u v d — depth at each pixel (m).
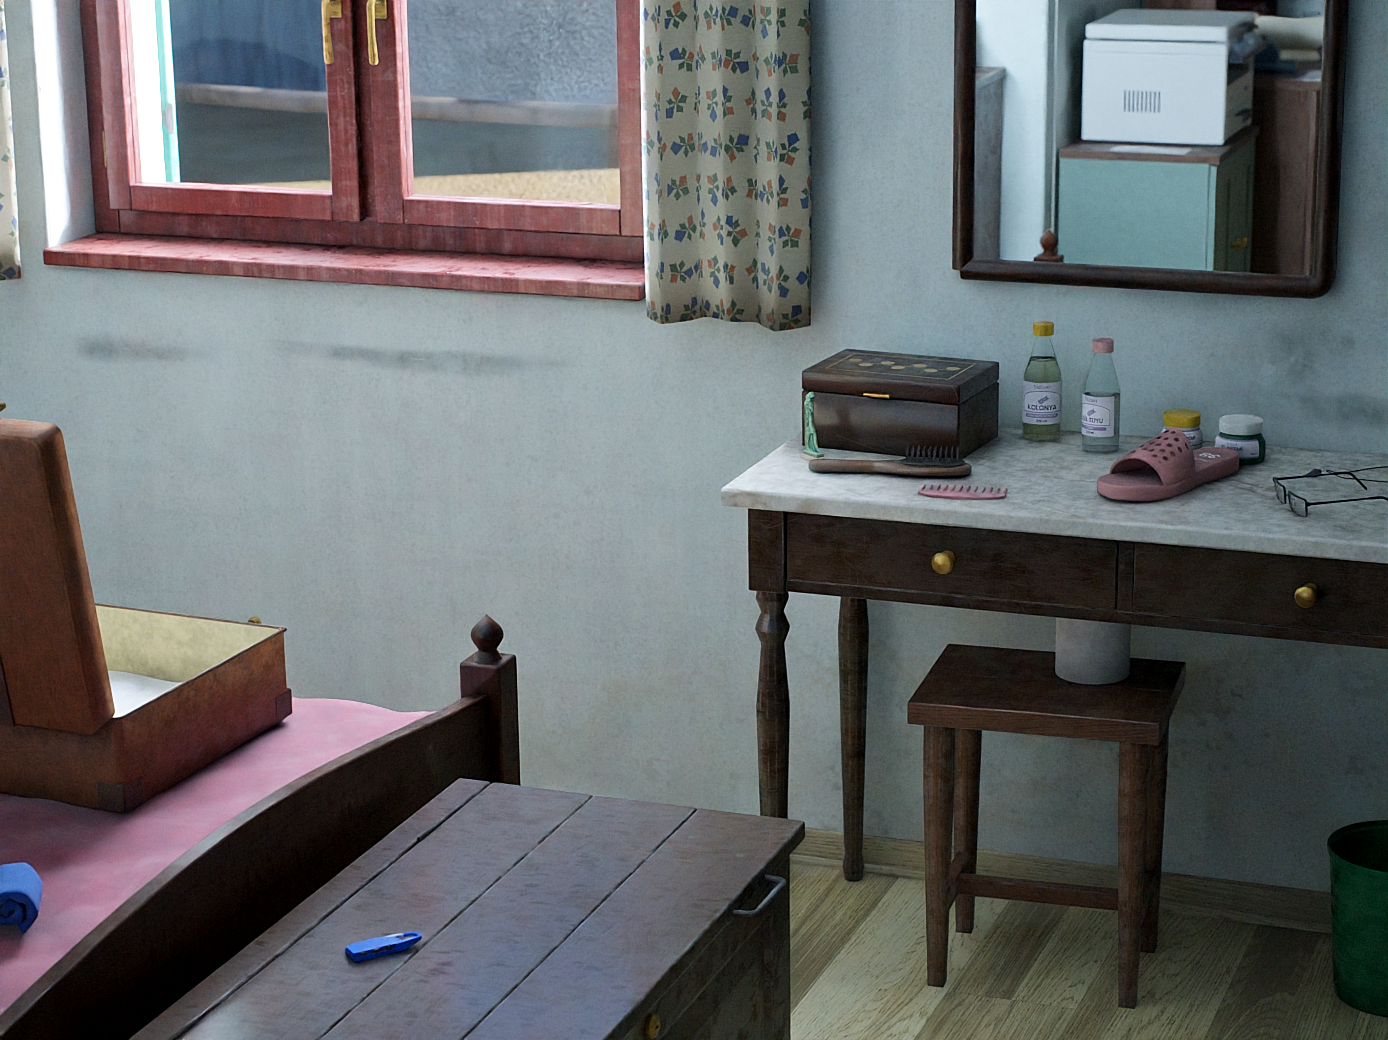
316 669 5.029
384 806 3.623
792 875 4.721
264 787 3.664
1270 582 3.909
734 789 4.799
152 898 3.112
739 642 4.725
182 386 4.978
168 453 5.024
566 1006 3.048
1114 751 4.542
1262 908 4.506
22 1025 2.894
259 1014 3.041
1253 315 4.288
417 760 3.702
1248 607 3.929
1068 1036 4.139
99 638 3.486
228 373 4.938
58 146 4.999
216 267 4.856
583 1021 3.013
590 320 4.672
